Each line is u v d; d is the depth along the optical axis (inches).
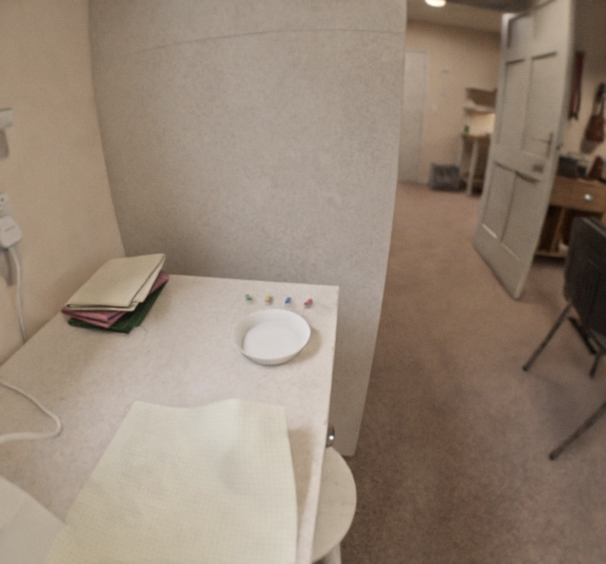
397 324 66.69
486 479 35.16
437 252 98.78
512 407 45.34
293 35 18.48
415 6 119.46
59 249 20.73
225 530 8.93
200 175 24.38
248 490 9.93
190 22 18.51
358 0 16.73
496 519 29.96
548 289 77.99
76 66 18.87
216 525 9.06
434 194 165.48
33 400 12.72
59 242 20.67
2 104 13.54
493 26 126.11
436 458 39.14
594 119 73.26
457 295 76.29
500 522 29.49
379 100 19.97
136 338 17.95
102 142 23.80
